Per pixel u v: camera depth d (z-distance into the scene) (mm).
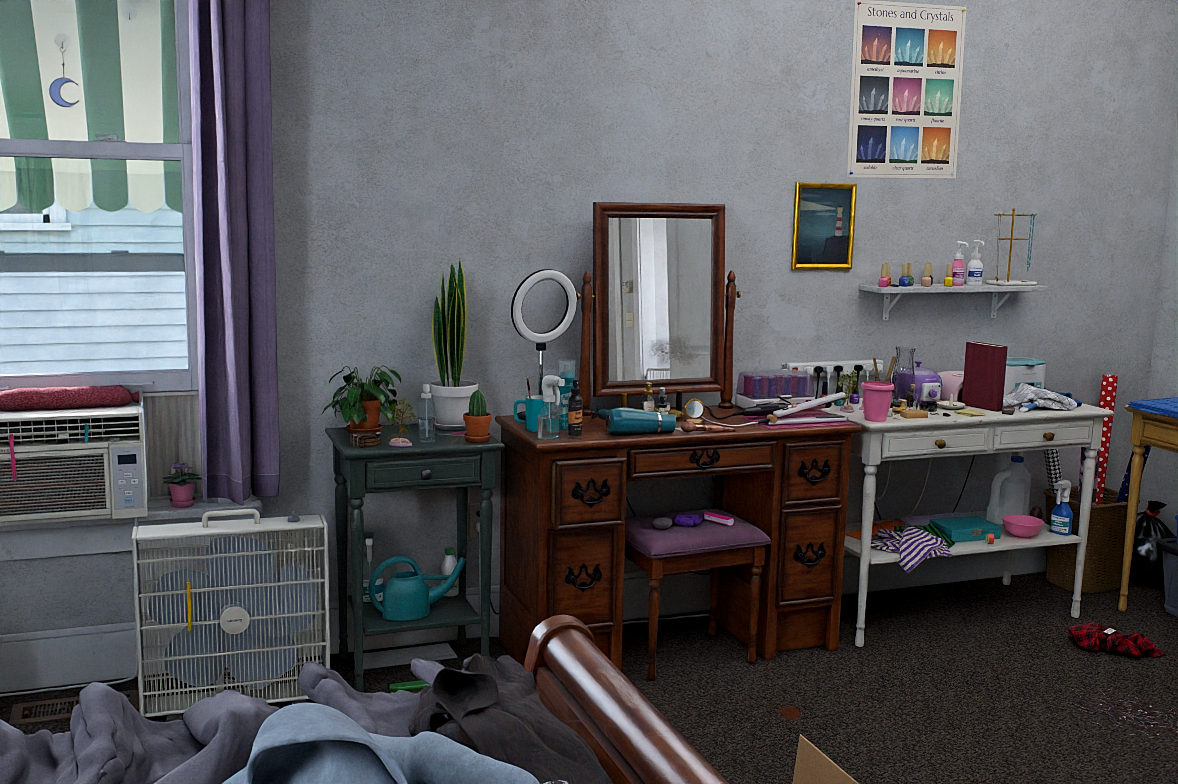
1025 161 4412
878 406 3794
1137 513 4682
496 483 3896
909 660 3830
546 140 3759
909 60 4166
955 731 3333
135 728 1785
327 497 3707
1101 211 4575
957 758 3174
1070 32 4385
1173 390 4692
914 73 4182
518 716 1723
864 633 4054
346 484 3721
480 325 3786
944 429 3899
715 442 3610
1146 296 4725
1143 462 4459
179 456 3614
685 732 3291
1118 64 4485
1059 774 3099
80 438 3392
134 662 3568
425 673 1951
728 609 4040
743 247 4065
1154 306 4748
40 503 3356
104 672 3543
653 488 4101
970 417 3924
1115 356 4722
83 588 3498
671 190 3937
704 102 3925
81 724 1718
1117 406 4769
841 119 4113
